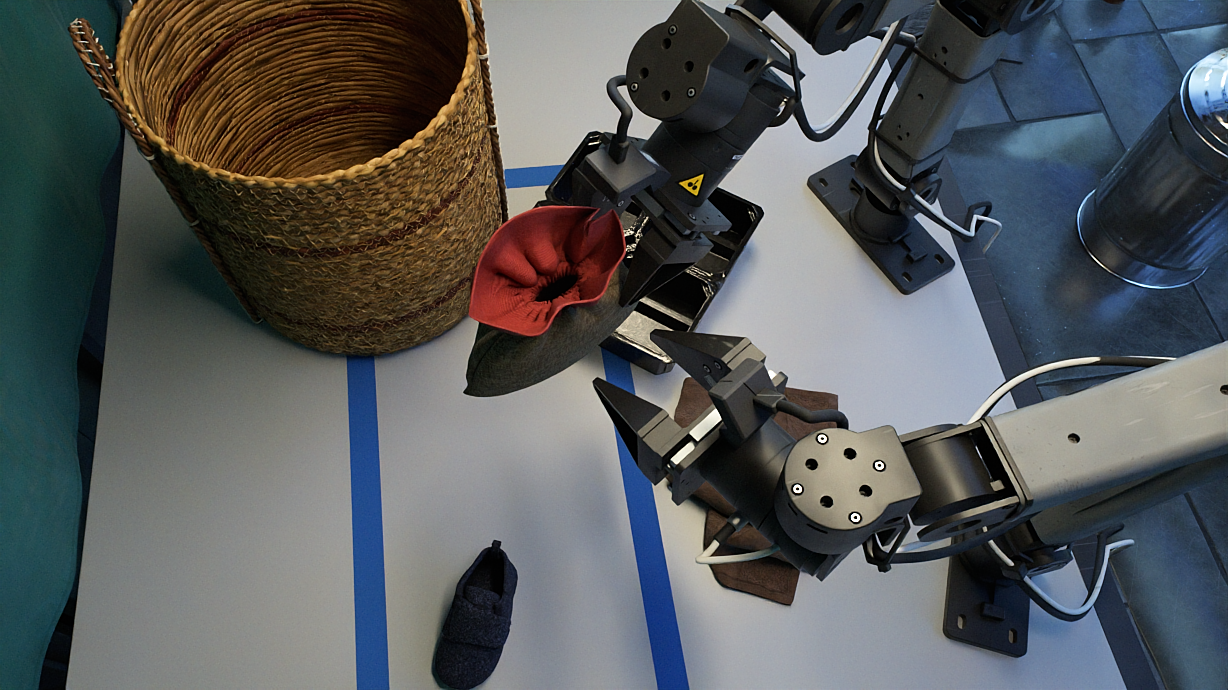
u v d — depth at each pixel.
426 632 0.914
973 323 1.088
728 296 1.095
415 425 1.009
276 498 0.969
